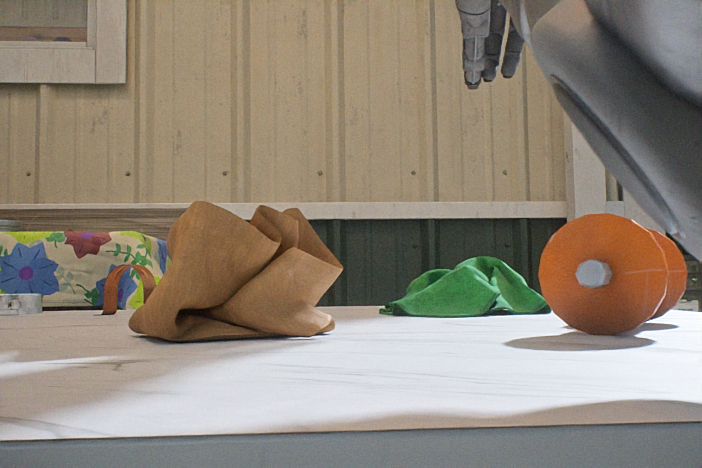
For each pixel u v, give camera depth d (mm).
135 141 1654
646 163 183
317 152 1689
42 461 152
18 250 976
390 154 1702
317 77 1702
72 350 355
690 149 176
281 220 430
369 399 197
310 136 1690
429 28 1711
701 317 565
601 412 174
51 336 452
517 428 160
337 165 1671
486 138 1720
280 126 1687
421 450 157
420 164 1702
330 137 1681
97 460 153
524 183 1702
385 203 1670
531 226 1715
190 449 154
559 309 416
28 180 1635
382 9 1725
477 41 627
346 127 1698
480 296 635
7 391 221
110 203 1642
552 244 420
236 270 410
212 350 345
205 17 1690
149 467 153
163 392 215
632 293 394
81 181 1642
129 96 1665
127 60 1671
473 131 1721
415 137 1709
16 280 969
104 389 222
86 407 190
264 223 418
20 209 1572
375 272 1679
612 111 183
